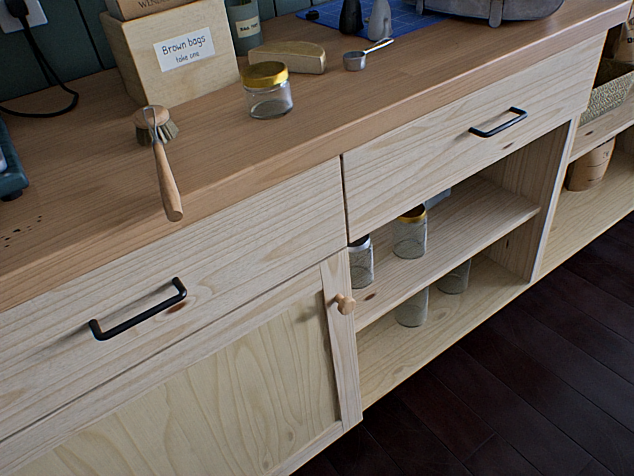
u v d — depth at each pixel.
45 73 0.858
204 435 0.839
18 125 0.749
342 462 1.194
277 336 0.823
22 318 0.530
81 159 0.637
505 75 0.776
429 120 0.767
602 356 1.341
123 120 0.719
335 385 1.015
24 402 0.584
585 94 1.020
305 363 0.913
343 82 0.738
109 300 0.584
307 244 0.742
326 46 0.873
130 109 0.749
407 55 0.795
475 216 1.257
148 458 0.782
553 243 1.537
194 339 0.700
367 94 0.696
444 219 1.261
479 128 0.857
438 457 1.178
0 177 0.551
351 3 0.869
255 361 0.821
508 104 0.873
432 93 0.696
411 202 0.846
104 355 0.620
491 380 1.321
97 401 0.650
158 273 0.607
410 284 1.097
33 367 0.568
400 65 0.766
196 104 0.735
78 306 0.563
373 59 0.798
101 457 0.718
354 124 0.637
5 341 0.532
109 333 0.563
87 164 0.625
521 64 0.787
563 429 1.197
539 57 0.806
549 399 1.261
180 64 0.713
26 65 0.824
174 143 0.643
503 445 1.183
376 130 0.666
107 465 0.734
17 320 0.528
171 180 0.535
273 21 1.031
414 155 0.788
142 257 0.582
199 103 0.737
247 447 0.938
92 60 0.879
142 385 0.684
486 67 0.738
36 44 0.800
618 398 1.243
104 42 0.876
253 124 0.661
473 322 1.333
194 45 0.713
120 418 0.702
